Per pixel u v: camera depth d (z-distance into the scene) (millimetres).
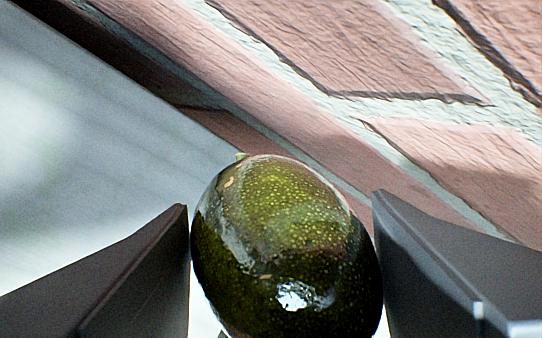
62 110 236
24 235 234
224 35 212
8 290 233
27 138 231
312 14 167
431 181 256
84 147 242
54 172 237
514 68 145
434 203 284
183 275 142
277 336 126
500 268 94
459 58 153
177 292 136
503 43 138
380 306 134
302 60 200
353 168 293
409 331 121
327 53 186
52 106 234
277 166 147
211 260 137
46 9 285
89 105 241
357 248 134
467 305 86
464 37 143
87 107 241
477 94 166
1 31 223
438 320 101
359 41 169
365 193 329
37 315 89
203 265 139
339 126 245
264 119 286
